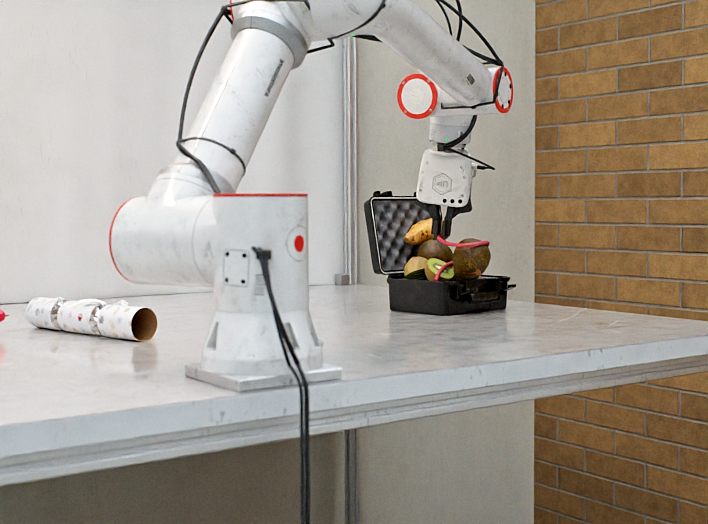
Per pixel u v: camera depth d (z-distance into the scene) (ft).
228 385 3.869
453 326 5.802
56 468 3.403
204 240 4.012
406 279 6.527
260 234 3.911
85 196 7.555
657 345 5.148
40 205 7.388
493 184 10.152
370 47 9.196
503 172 10.227
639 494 9.535
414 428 9.663
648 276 9.368
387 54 9.313
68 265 7.497
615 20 9.579
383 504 9.476
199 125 4.477
